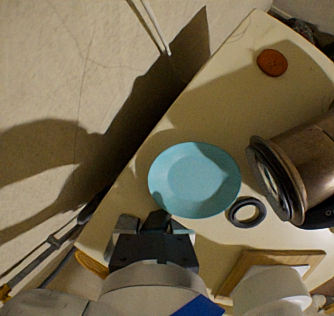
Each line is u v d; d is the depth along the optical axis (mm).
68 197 365
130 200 258
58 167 241
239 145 206
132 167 243
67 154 242
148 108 430
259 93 185
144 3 105
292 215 113
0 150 118
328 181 102
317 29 616
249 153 179
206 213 219
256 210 221
